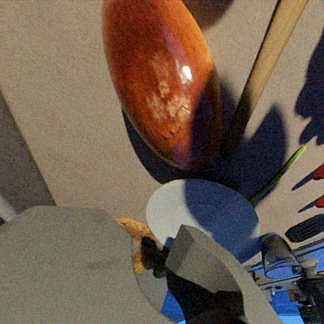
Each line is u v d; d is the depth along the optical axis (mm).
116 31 63
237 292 53
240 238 290
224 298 60
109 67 75
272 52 84
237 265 66
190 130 92
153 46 64
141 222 243
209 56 77
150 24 61
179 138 94
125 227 238
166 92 75
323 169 149
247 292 53
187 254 72
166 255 350
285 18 75
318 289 352
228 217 229
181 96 77
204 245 64
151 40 63
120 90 79
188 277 80
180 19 63
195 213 218
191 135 95
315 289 381
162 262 395
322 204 188
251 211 201
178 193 174
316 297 353
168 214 216
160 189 163
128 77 72
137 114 85
